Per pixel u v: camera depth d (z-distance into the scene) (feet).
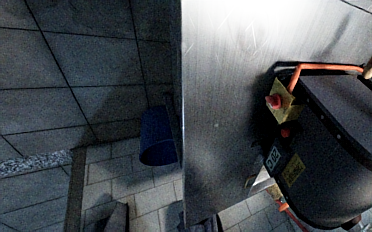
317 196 1.305
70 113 3.255
